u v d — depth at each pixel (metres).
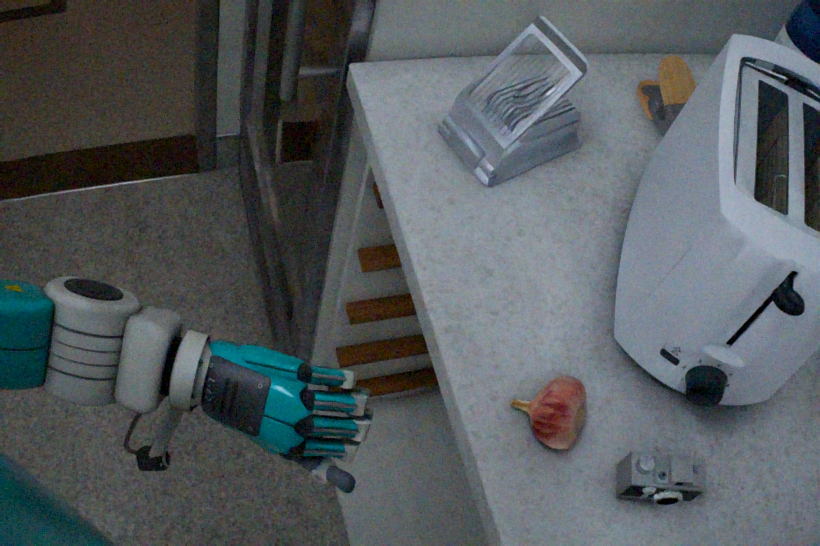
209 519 1.424
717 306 0.551
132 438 1.475
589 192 0.754
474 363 0.637
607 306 0.689
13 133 1.792
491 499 0.580
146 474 1.444
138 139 1.848
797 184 0.553
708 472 0.621
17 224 1.666
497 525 0.571
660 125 0.809
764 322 0.552
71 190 1.737
